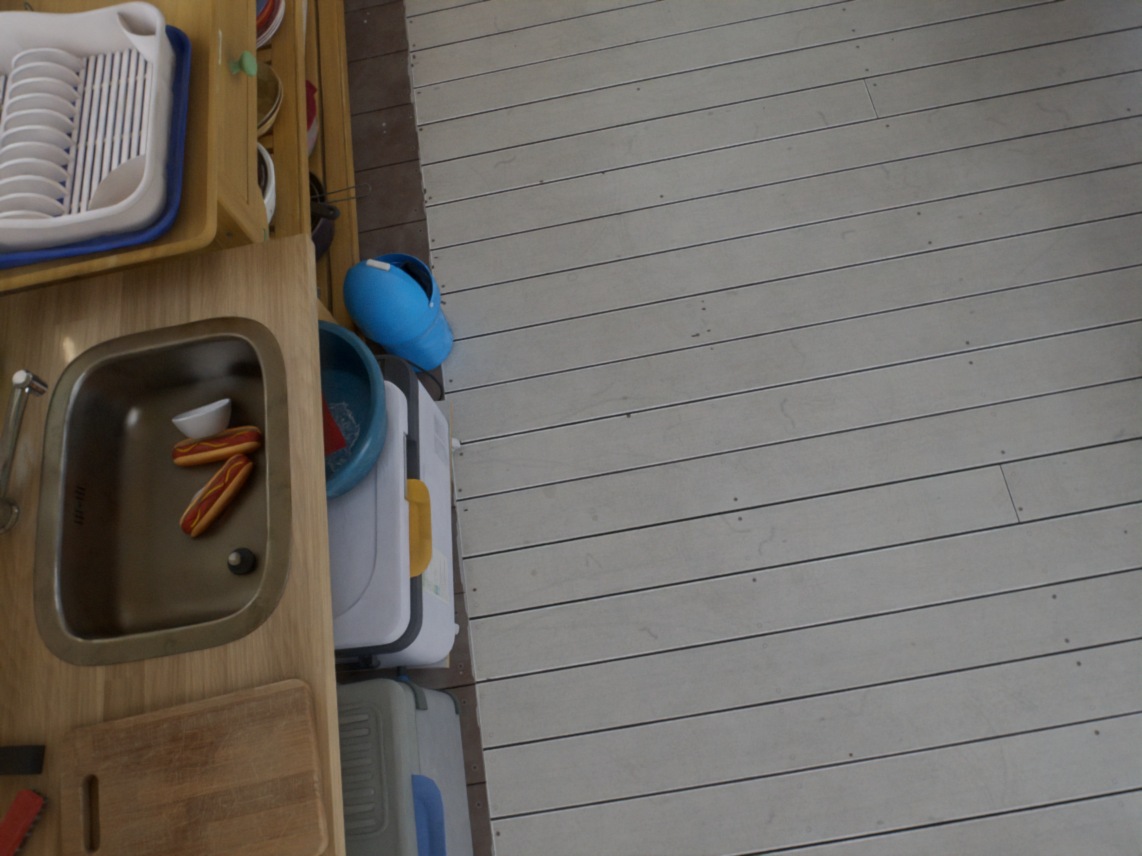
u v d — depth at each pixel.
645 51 2.371
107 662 1.139
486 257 2.198
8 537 1.224
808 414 1.954
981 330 1.975
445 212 2.260
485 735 1.792
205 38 1.344
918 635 1.761
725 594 1.836
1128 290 1.967
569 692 1.803
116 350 1.308
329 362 1.587
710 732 1.743
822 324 2.027
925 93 2.219
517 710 1.802
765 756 1.716
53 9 1.411
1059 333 1.951
